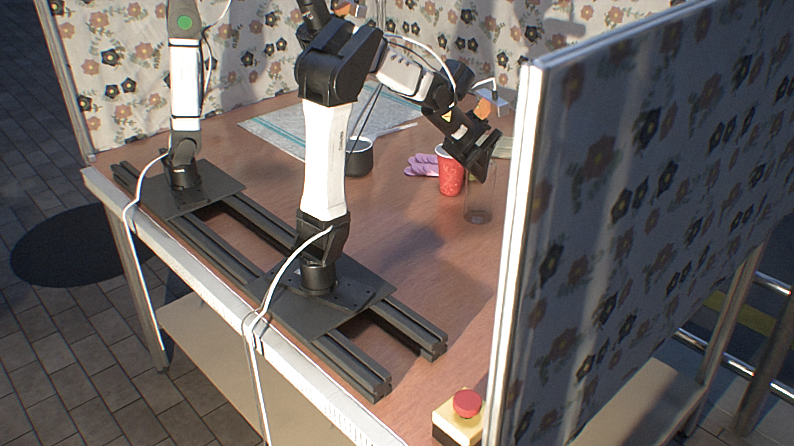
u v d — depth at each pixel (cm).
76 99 154.0
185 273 125.3
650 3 146.2
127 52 160.4
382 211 140.7
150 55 165.0
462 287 118.1
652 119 63.3
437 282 119.4
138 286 185.9
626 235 71.3
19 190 306.2
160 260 257.5
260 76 192.1
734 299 154.5
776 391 169.7
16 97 408.5
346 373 97.9
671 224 83.2
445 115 117.9
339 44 95.8
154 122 173.7
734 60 74.1
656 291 90.7
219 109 186.2
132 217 139.6
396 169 157.2
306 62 92.8
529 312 61.5
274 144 168.5
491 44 186.0
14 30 538.6
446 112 117.7
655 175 71.7
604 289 73.2
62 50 149.7
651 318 94.4
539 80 47.8
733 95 78.8
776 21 79.7
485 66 191.2
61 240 269.8
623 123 59.1
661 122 65.8
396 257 126.2
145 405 194.1
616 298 78.1
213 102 184.0
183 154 133.0
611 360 90.0
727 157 88.3
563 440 86.4
